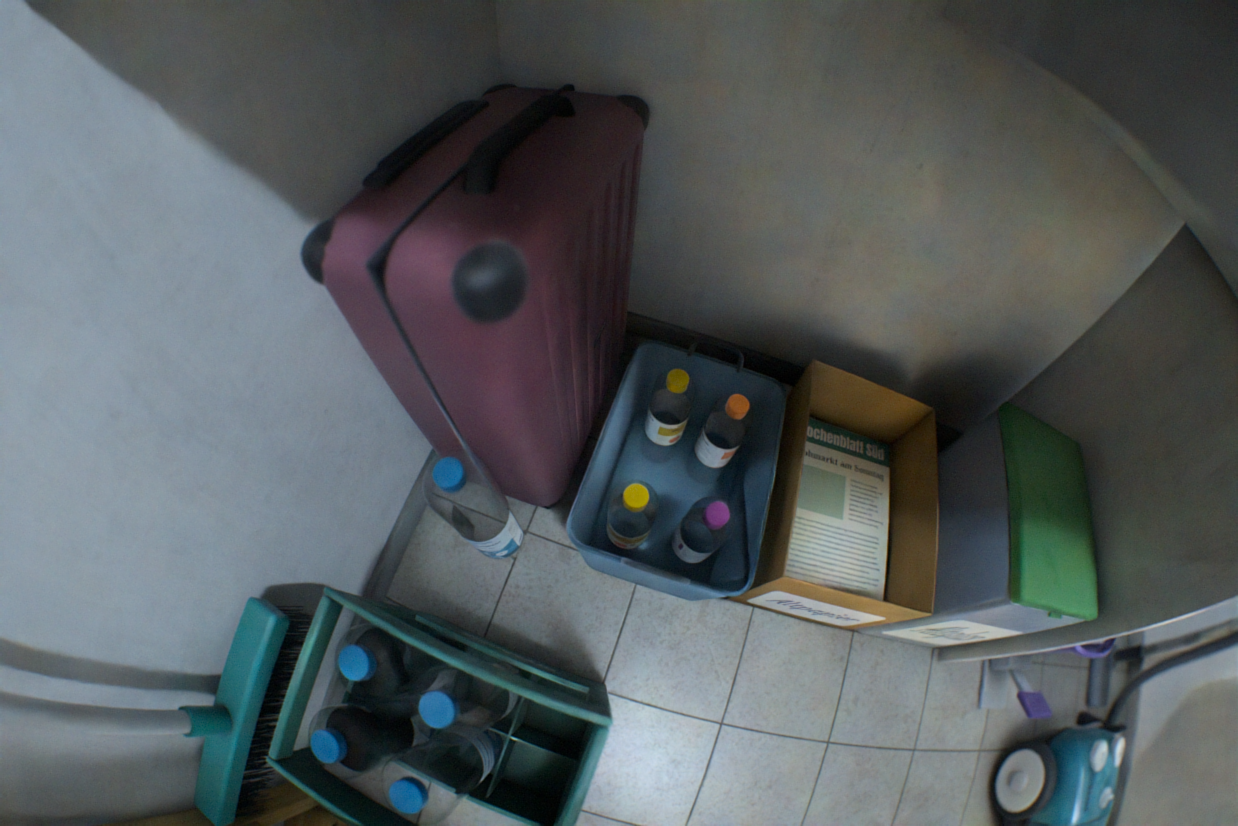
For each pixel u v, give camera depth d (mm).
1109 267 341
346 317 335
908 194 454
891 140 403
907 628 535
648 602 671
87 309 125
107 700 139
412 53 319
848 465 657
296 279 324
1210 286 160
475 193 295
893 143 405
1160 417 266
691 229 651
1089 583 318
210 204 201
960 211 433
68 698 96
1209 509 162
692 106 469
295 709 294
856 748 557
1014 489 383
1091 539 346
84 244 106
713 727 581
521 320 308
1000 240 431
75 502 135
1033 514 360
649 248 713
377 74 295
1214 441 166
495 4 381
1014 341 550
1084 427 422
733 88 428
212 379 261
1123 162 219
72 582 127
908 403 601
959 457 518
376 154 354
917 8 244
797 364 833
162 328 197
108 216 118
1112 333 370
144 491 204
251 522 340
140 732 142
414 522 686
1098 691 513
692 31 375
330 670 518
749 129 472
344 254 273
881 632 604
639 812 512
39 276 77
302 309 346
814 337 755
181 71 115
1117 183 246
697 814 512
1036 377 561
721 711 593
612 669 619
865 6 272
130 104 92
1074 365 460
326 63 233
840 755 552
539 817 422
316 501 444
